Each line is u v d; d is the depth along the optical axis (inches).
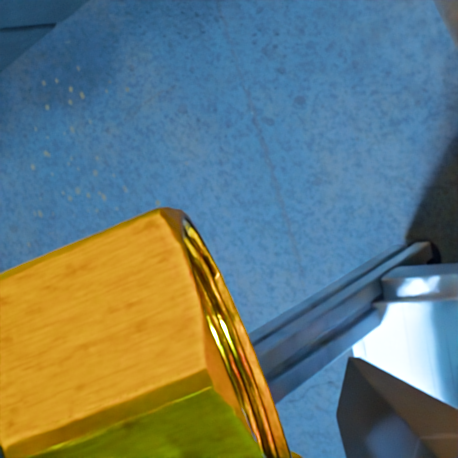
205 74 39.13
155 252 3.49
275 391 24.53
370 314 29.37
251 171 38.79
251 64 37.71
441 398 29.12
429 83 33.44
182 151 40.67
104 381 3.23
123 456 3.21
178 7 39.22
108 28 41.69
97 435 3.17
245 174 38.99
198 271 4.35
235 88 38.40
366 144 35.45
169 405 3.15
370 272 31.65
